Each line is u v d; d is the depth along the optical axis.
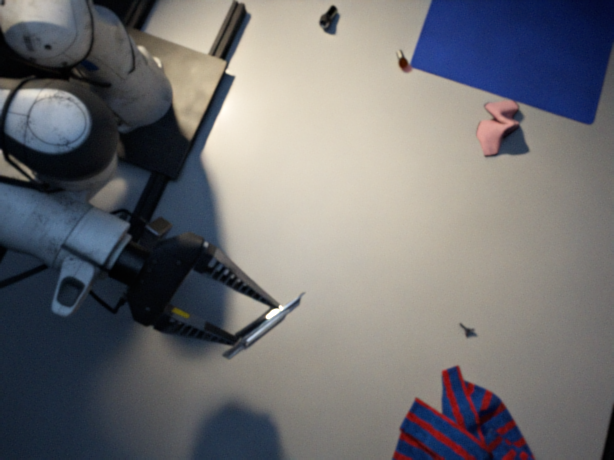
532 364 0.836
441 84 0.952
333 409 0.816
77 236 0.457
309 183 0.903
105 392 0.817
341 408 0.816
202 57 0.918
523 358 0.838
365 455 0.801
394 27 0.978
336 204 0.895
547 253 0.880
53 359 0.828
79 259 0.457
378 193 0.901
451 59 0.962
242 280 0.526
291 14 0.982
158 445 0.800
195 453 0.798
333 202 0.896
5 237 0.441
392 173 0.910
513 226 0.890
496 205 0.898
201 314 0.848
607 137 0.931
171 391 0.819
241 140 0.920
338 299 0.857
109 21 0.652
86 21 0.565
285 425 0.809
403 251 0.877
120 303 0.542
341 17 0.982
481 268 0.872
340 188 0.902
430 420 0.797
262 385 0.823
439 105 0.942
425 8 0.989
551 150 0.924
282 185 0.902
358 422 0.812
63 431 0.803
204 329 0.565
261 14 0.981
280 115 0.933
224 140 0.920
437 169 0.913
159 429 0.806
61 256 0.456
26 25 0.509
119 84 0.756
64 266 0.454
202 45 0.964
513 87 0.950
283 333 0.842
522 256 0.878
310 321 0.848
